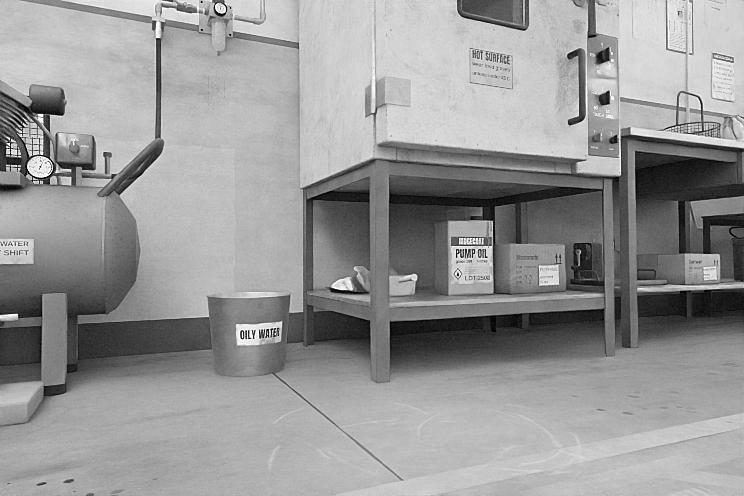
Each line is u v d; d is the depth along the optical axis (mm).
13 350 1689
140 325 1842
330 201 2146
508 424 1046
